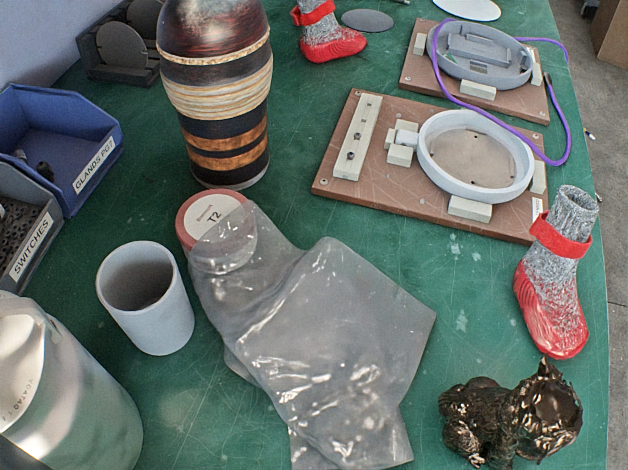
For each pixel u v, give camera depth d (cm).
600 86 200.0
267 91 39.0
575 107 56.2
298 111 52.8
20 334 19.1
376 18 67.1
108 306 28.8
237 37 32.0
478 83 54.0
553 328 34.0
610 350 116.2
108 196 44.6
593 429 30.9
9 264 34.7
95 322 36.2
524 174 45.4
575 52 219.3
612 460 96.5
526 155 45.4
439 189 44.6
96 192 44.9
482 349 35.6
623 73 211.6
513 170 45.2
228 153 40.9
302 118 52.0
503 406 26.7
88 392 21.8
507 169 45.6
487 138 48.4
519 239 41.4
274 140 49.7
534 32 69.0
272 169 47.0
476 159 46.3
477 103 54.1
